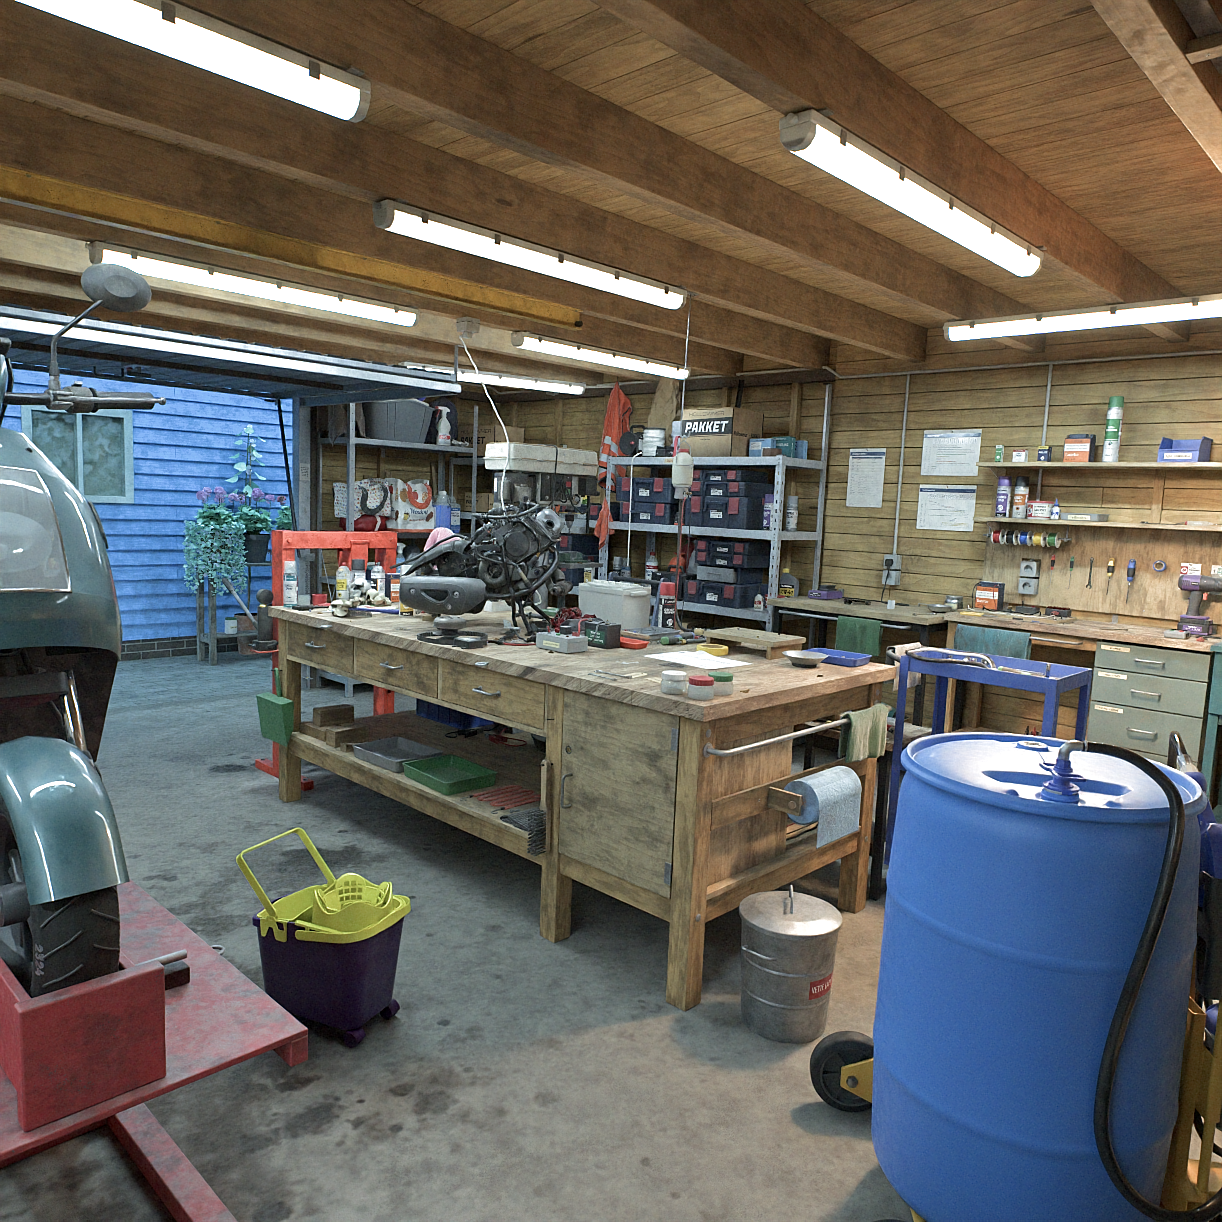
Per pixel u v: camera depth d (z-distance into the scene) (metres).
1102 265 3.137
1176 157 2.450
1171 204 2.809
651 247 3.272
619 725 2.606
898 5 1.775
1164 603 4.123
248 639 7.546
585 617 3.607
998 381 4.590
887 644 5.085
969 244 2.478
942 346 4.775
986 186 2.436
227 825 3.735
